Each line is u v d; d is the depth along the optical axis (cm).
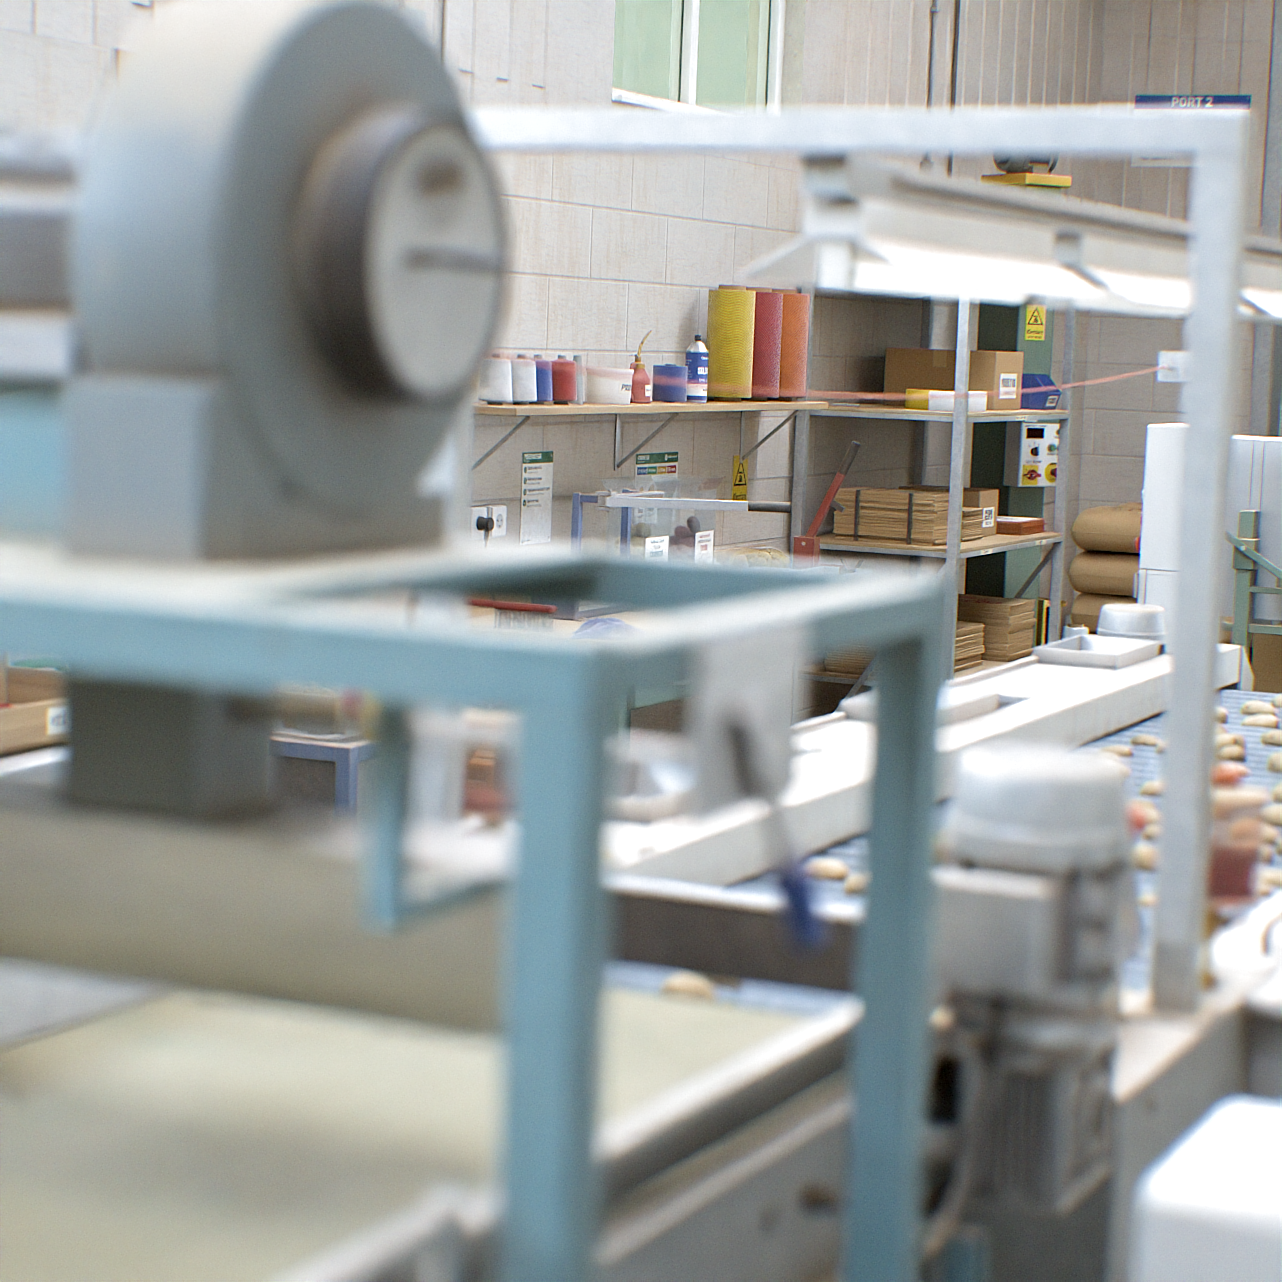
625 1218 175.7
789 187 913.5
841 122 270.7
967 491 971.9
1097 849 216.3
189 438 164.2
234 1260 169.3
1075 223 344.4
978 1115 215.1
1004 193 318.9
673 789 389.6
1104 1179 236.5
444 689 140.5
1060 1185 220.8
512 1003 140.3
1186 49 1202.6
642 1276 180.5
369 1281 144.4
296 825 168.3
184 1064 214.4
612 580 191.7
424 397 175.4
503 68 735.1
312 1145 194.2
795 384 880.7
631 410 766.4
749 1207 196.2
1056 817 215.5
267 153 166.6
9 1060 213.4
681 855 345.3
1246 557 730.1
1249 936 301.2
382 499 182.0
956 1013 222.0
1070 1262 238.4
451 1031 165.2
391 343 171.6
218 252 163.4
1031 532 1002.0
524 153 747.9
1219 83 1197.1
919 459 1034.8
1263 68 1188.7
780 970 275.5
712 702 150.2
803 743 434.6
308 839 163.9
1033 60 1130.6
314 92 170.7
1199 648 260.1
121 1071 211.6
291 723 167.5
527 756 138.8
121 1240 172.1
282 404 170.3
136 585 154.3
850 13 949.1
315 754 576.0
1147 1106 243.9
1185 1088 256.0
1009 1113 222.7
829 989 274.1
